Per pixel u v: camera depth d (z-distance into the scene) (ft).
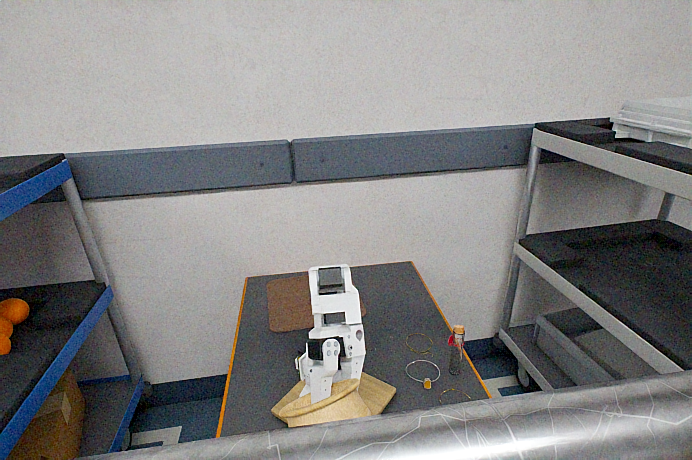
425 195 3.835
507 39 3.339
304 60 3.159
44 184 2.663
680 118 2.724
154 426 4.162
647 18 3.452
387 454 0.317
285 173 3.449
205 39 2.989
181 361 4.205
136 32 2.900
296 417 1.312
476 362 4.851
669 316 2.731
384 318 3.079
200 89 3.128
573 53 3.479
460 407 0.362
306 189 3.617
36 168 2.626
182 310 3.945
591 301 3.012
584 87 3.628
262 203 3.607
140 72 3.012
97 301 3.208
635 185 4.177
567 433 0.331
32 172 2.582
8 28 2.771
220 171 3.353
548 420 0.338
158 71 3.029
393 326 2.988
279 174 3.445
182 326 4.024
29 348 2.774
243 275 3.888
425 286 3.480
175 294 3.857
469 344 4.754
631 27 3.463
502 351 4.894
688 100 3.028
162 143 3.253
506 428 0.332
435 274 4.252
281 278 3.664
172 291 3.838
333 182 3.630
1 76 2.883
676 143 2.714
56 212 3.351
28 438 2.844
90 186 3.236
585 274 3.420
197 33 2.964
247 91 3.188
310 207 3.698
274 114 3.296
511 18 3.273
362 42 3.171
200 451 0.323
